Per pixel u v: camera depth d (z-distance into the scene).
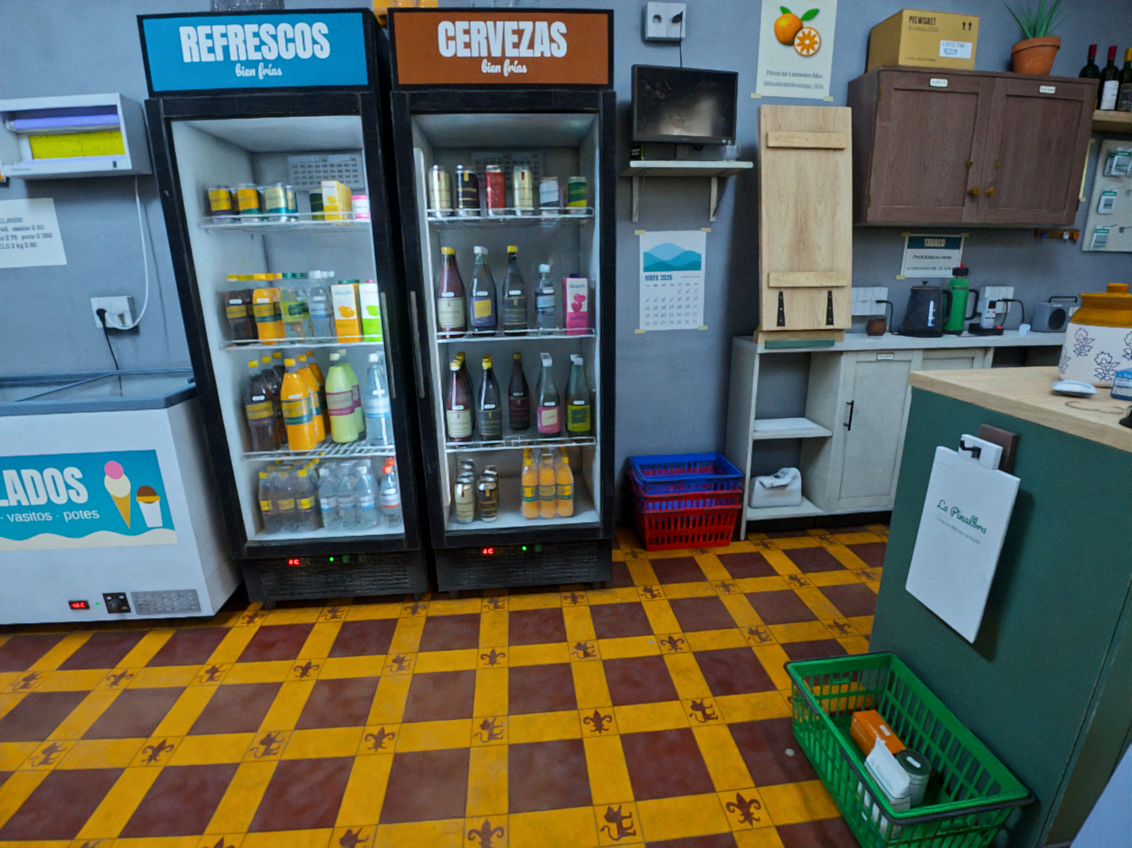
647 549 2.389
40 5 1.875
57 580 1.802
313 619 1.962
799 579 2.149
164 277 2.181
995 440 1.082
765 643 1.787
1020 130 2.113
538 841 1.169
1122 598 0.856
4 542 1.748
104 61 1.948
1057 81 2.070
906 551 1.386
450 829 1.198
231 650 1.797
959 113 2.075
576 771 1.340
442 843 1.167
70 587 1.813
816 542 2.433
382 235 1.626
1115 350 1.101
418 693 1.606
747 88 2.182
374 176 1.579
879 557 2.290
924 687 1.296
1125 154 2.327
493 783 1.312
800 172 2.102
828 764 1.329
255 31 1.463
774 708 1.517
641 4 2.064
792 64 2.168
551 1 2.035
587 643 1.814
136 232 2.124
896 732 1.416
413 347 1.726
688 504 2.514
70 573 1.799
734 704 1.537
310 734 1.459
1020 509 1.049
